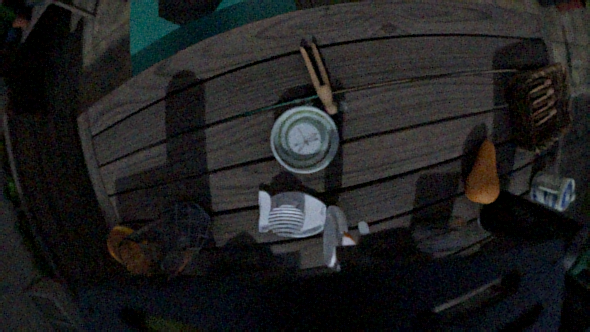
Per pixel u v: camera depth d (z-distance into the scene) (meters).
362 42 0.266
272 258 0.079
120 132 0.300
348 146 0.294
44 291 0.535
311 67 0.261
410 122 0.285
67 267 0.706
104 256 1.074
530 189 0.292
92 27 0.892
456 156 0.294
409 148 0.292
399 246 0.064
